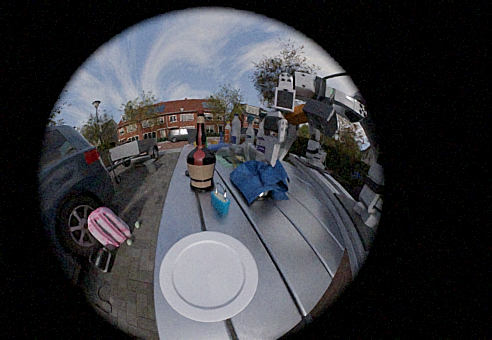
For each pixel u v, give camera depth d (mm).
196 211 151
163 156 3563
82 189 348
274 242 92
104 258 283
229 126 3797
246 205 160
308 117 60
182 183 232
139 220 862
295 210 132
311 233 82
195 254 54
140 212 973
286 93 65
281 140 107
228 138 854
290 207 141
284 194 177
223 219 136
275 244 89
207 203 168
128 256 474
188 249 57
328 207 109
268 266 66
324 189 143
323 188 148
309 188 189
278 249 81
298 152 4107
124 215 885
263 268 66
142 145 2194
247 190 171
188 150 625
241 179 203
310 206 131
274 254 77
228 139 859
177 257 50
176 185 224
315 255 50
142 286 294
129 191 1374
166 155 3675
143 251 564
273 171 151
